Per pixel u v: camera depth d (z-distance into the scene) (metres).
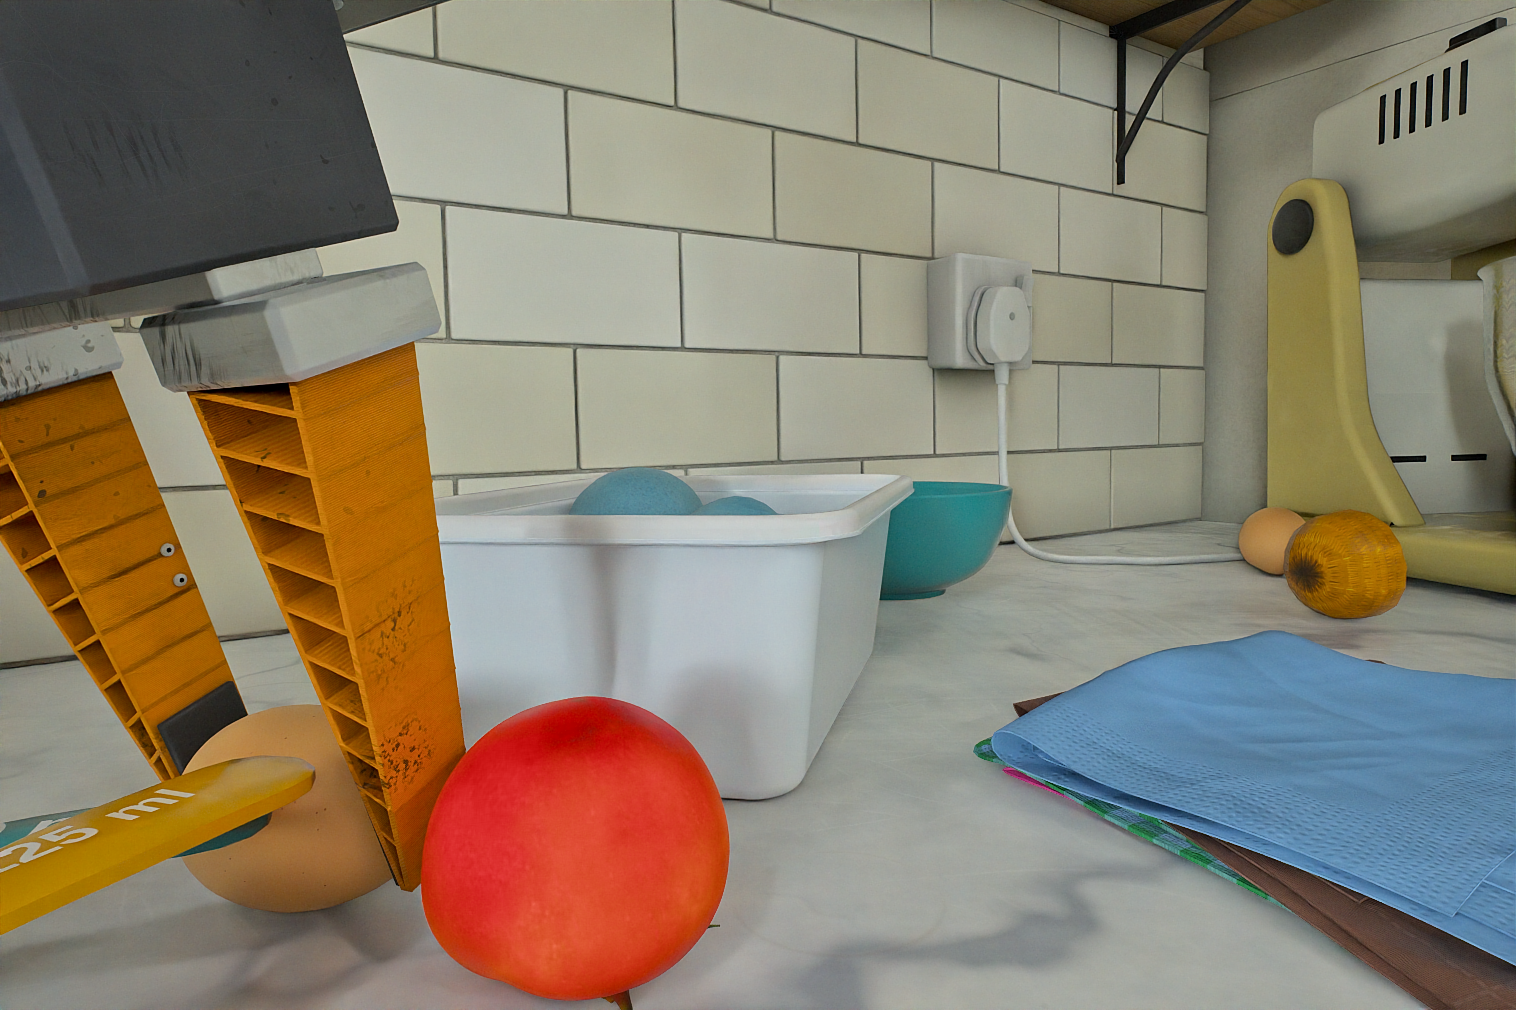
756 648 0.249
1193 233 0.943
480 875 0.158
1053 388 0.834
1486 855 0.188
